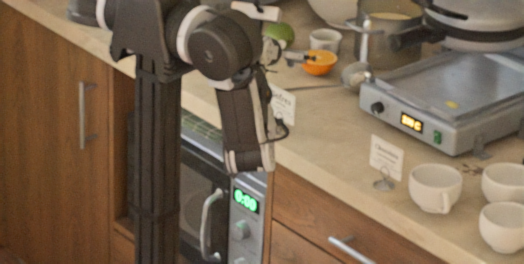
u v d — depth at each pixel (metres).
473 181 2.787
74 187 3.598
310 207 2.910
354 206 2.758
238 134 2.616
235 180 3.112
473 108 2.899
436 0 2.894
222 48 2.512
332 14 3.347
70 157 3.573
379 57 3.196
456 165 2.840
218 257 3.233
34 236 3.825
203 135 3.265
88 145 3.493
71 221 3.655
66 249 3.713
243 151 2.650
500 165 2.724
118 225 3.488
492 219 2.605
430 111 2.874
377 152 2.744
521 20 2.859
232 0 3.394
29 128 3.689
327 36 3.290
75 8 2.708
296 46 3.300
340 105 3.047
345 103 3.057
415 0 2.834
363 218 2.795
